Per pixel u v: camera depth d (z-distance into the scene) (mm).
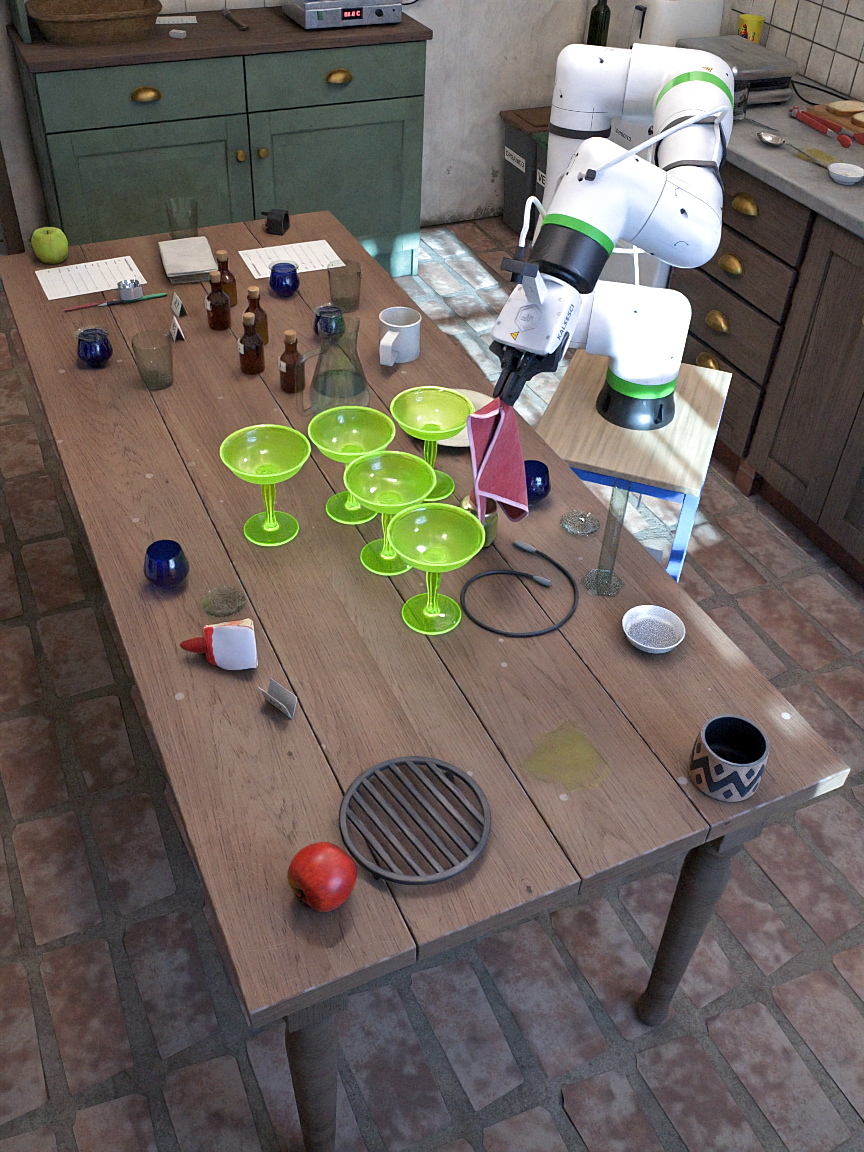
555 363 1410
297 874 1126
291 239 2475
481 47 4043
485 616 1527
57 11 3276
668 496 1924
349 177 3682
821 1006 1895
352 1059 1788
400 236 3912
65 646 2493
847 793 2267
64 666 2444
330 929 1142
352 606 1531
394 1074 1772
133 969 1892
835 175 2509
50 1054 1773
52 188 3341
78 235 3403
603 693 1423
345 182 3687
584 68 1705
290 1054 1334
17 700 2360
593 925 2000
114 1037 1798
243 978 1095
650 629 1508
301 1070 1347
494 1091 1758
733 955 1968
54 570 2694
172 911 1986
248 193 3561
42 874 2029
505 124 4218
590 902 2038
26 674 2420
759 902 2053
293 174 3588
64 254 2320
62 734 2296
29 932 1940
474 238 4354
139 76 3186
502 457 1479
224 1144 1676
